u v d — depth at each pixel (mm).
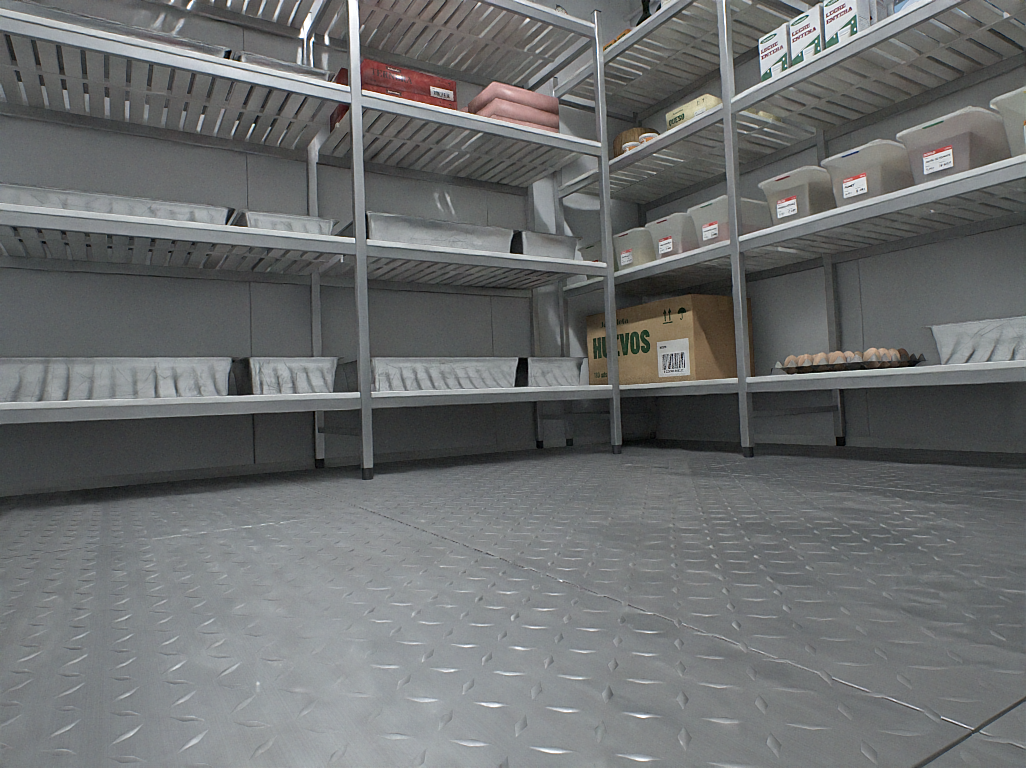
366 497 1409
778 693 421
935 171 1532
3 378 1416
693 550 809
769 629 534
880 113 2036
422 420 2387
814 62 1718
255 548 932
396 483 1638
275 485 1706
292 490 1582
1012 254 1774
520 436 2606
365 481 1712
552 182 2761
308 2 2051
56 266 1798
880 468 1538
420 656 507
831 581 658
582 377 2788
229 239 1597
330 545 931
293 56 2211
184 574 798
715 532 911
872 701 405
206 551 926
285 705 433
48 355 1807
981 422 1843
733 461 1826
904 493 1172
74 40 1450
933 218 1757
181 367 1595
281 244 1662
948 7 1445
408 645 531
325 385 1787
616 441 2205
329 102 1837
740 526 944
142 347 1928
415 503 1294
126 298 1913
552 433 2689
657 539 882
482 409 2521
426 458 2355
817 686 428
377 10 2104
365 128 2018
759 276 2423
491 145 2193
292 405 1654
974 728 369
